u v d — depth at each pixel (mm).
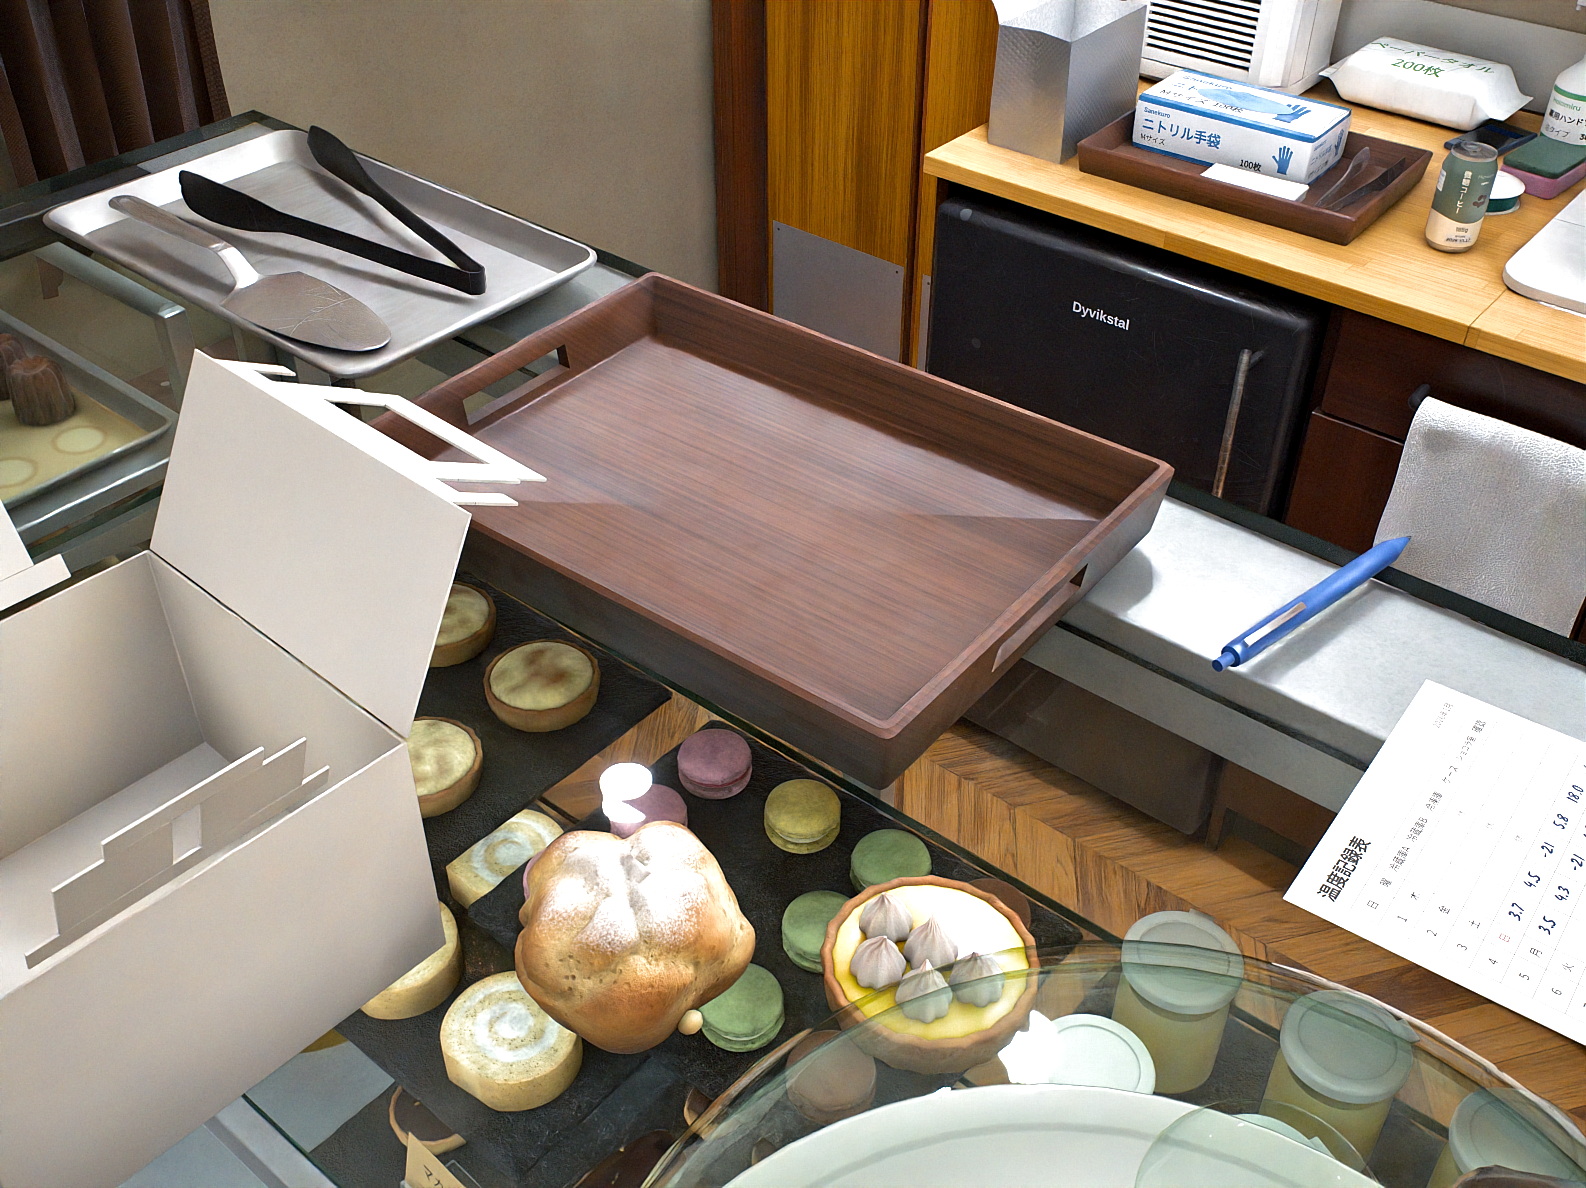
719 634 667
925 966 493
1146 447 1828
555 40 2504
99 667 568
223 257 918
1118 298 1755
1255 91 1824
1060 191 1766
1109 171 1783
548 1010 500
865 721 580
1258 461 1738
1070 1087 382
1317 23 1928
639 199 2803
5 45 1813
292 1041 503
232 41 2074
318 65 2189
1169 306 1717
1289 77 1929
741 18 2739
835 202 2859
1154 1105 379
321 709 518
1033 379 1889
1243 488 1768
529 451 778
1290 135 1726
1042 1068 676
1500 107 1886
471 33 2371
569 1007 489
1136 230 1710
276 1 2100
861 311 2945
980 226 1832
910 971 501
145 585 568
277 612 521
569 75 2557
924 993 492
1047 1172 365
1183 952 727
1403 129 1911
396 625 486
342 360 859
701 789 909
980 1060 502
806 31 2716
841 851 883
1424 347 1574
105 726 581
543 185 2609
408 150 2367
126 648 573
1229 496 1785
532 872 513
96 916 418
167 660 589
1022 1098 380
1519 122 1930
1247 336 1672
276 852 462
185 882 440
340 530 500
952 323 1929
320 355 863
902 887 541
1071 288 1790
